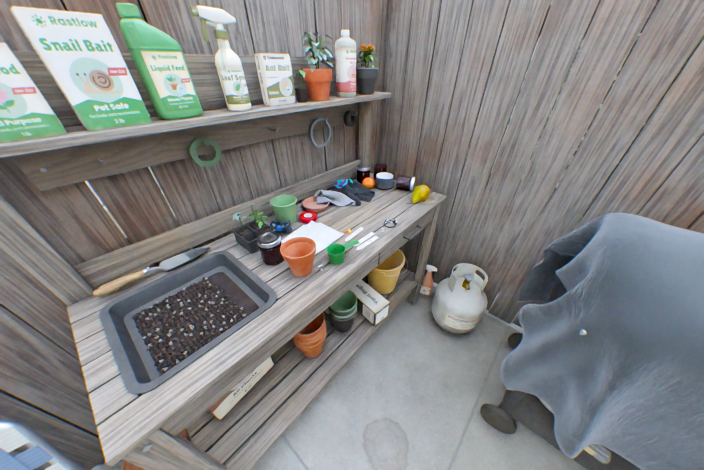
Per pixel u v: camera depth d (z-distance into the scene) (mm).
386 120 1511
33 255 605
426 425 1176
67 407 864
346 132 1353
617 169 958
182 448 571
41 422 822
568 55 904
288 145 1110
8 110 447
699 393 549
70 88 491
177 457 570
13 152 454
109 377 535
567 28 876
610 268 653
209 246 914
